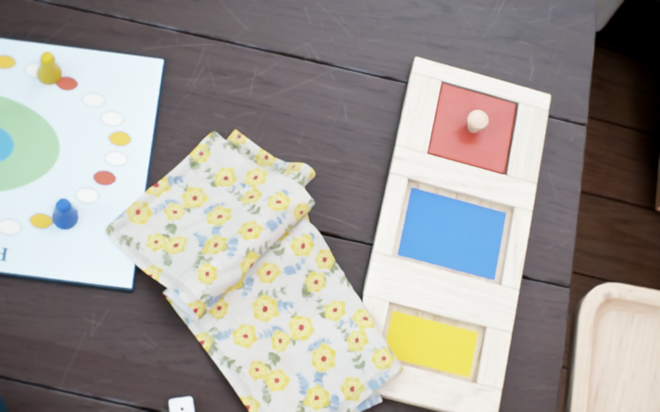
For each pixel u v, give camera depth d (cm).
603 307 88.4
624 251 172.0
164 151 85.8
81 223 82.7
